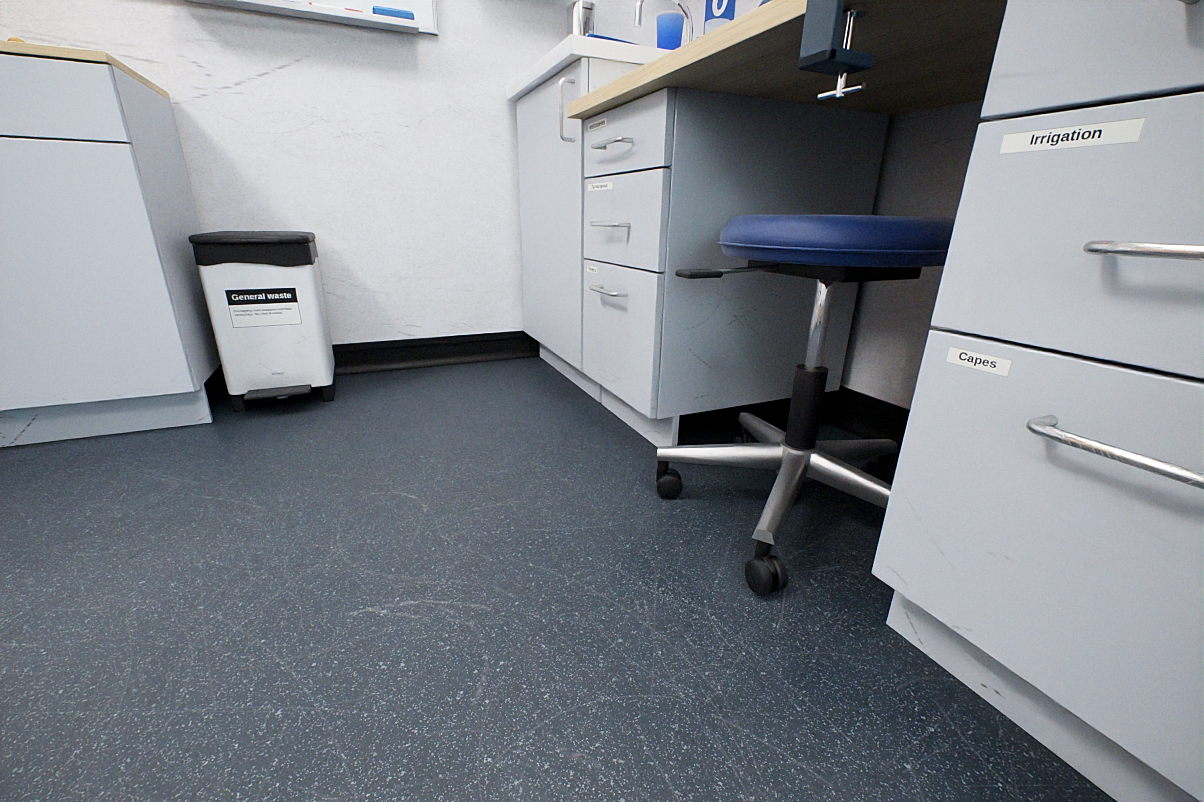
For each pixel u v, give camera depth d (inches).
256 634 26.06
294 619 27.06
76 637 25.71
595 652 25.30
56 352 43.64
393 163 63.27
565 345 60.37
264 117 56.90
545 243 62.28
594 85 48.07
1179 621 15.22
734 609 28.22
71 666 24.08
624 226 42.33
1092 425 16.50
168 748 20.48
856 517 37.13
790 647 25.77
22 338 42.49
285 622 26.85
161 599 28.30
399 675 23.88
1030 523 18.47
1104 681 17.06
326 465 43.55
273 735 21.06
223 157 56.56
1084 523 17.02
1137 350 15.31
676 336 42.10
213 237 48.63
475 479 41.63
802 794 19.20
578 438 49.59
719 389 45.77
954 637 24.03
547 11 64.82
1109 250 14.46
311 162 59.90
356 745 20.71
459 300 71.69
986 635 20.37
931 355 20.97
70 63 38.71
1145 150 14.63
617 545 33.56
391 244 66.02
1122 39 14.77
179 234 50.12
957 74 31.62
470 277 71.31
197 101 54.27
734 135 38.49
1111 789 19.22
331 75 58.11
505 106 66.31
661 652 25.36
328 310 65.49
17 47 37.35
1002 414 18.85
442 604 28.26
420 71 61.40
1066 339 16.84
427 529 34.94
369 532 34.52
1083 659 17.52
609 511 37.41
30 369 43.30
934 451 21.36
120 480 40.63
